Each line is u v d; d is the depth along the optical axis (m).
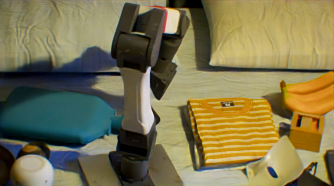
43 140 2.254
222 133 2.251
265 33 2.553
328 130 2.360
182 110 2.394
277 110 2.422
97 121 2.250
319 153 2.273
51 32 2.464
